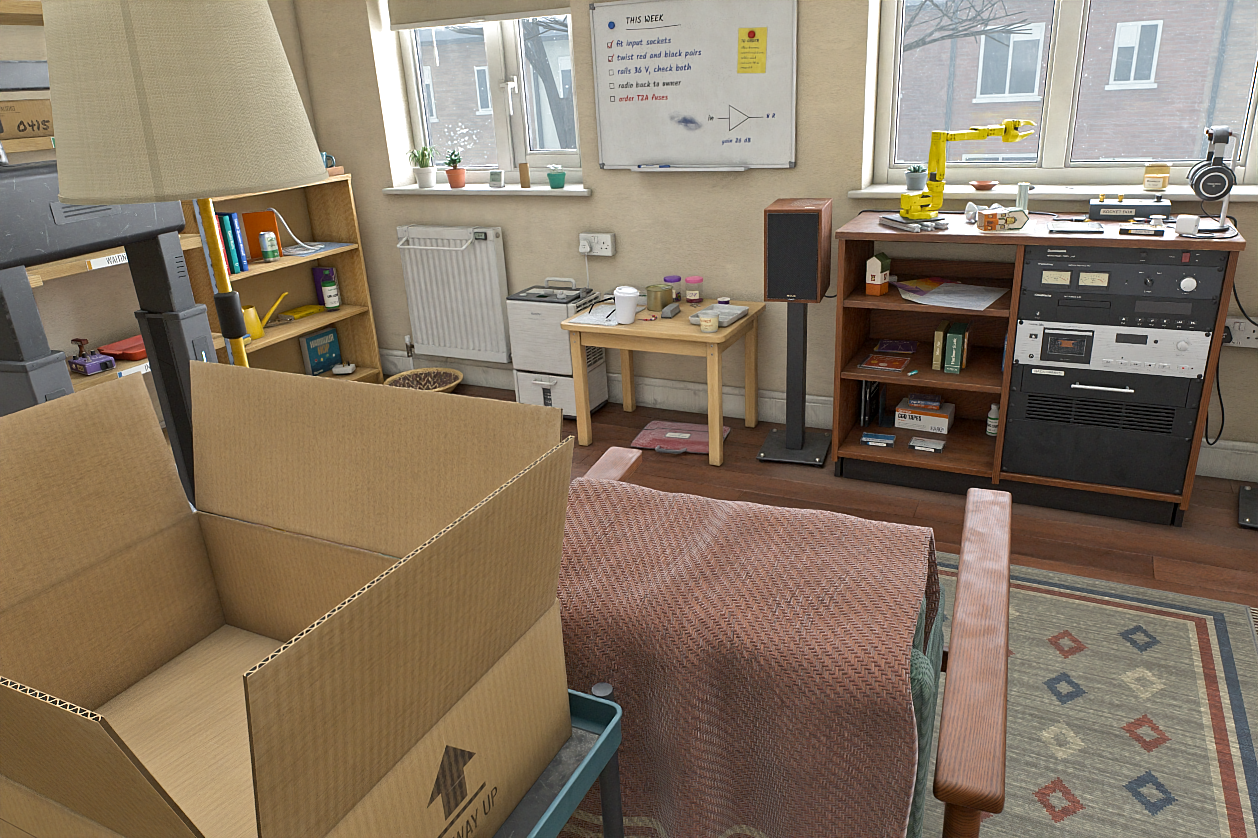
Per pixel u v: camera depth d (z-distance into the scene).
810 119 3.073
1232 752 1.753
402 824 0.600
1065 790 1.686
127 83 1.033
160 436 0.929
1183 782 1.689
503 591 0.654
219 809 0.751
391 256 4.145
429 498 0.812
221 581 0.989
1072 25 2.787
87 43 1.027
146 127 1.045
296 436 0.876
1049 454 2.653
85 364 2.902
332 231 4.044
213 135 1.072
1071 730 1.834
